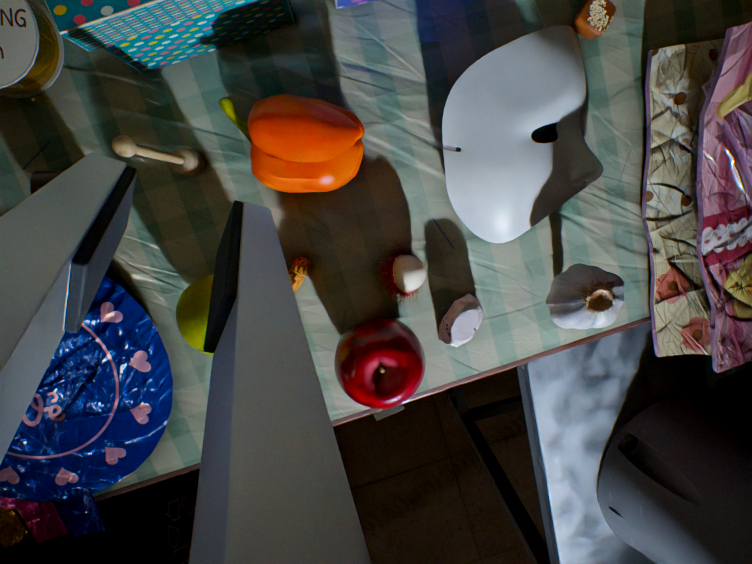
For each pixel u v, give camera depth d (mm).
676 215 372
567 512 529
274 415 52
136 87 324
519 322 390
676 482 447
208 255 352
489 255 376
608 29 349
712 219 347
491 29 340
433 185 359
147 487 894
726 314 365
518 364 399
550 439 506
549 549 582
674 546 432
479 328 388
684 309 388
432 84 344
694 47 343
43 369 58
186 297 301
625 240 386
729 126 316
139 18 242
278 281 74
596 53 352
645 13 350
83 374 347
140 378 353
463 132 321
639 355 497
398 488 1386
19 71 290
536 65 301
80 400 351
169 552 830
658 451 468
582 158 342
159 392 357
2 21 283
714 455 434
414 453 1367
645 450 496
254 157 285
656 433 480
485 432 1378
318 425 54
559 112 316
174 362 366
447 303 380
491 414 1139
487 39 342
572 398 499
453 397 1237
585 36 346
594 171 342
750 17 359
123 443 362
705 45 345
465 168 328
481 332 389
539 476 546
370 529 1405
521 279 383
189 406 375
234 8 275
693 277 384
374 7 329
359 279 368
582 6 332
